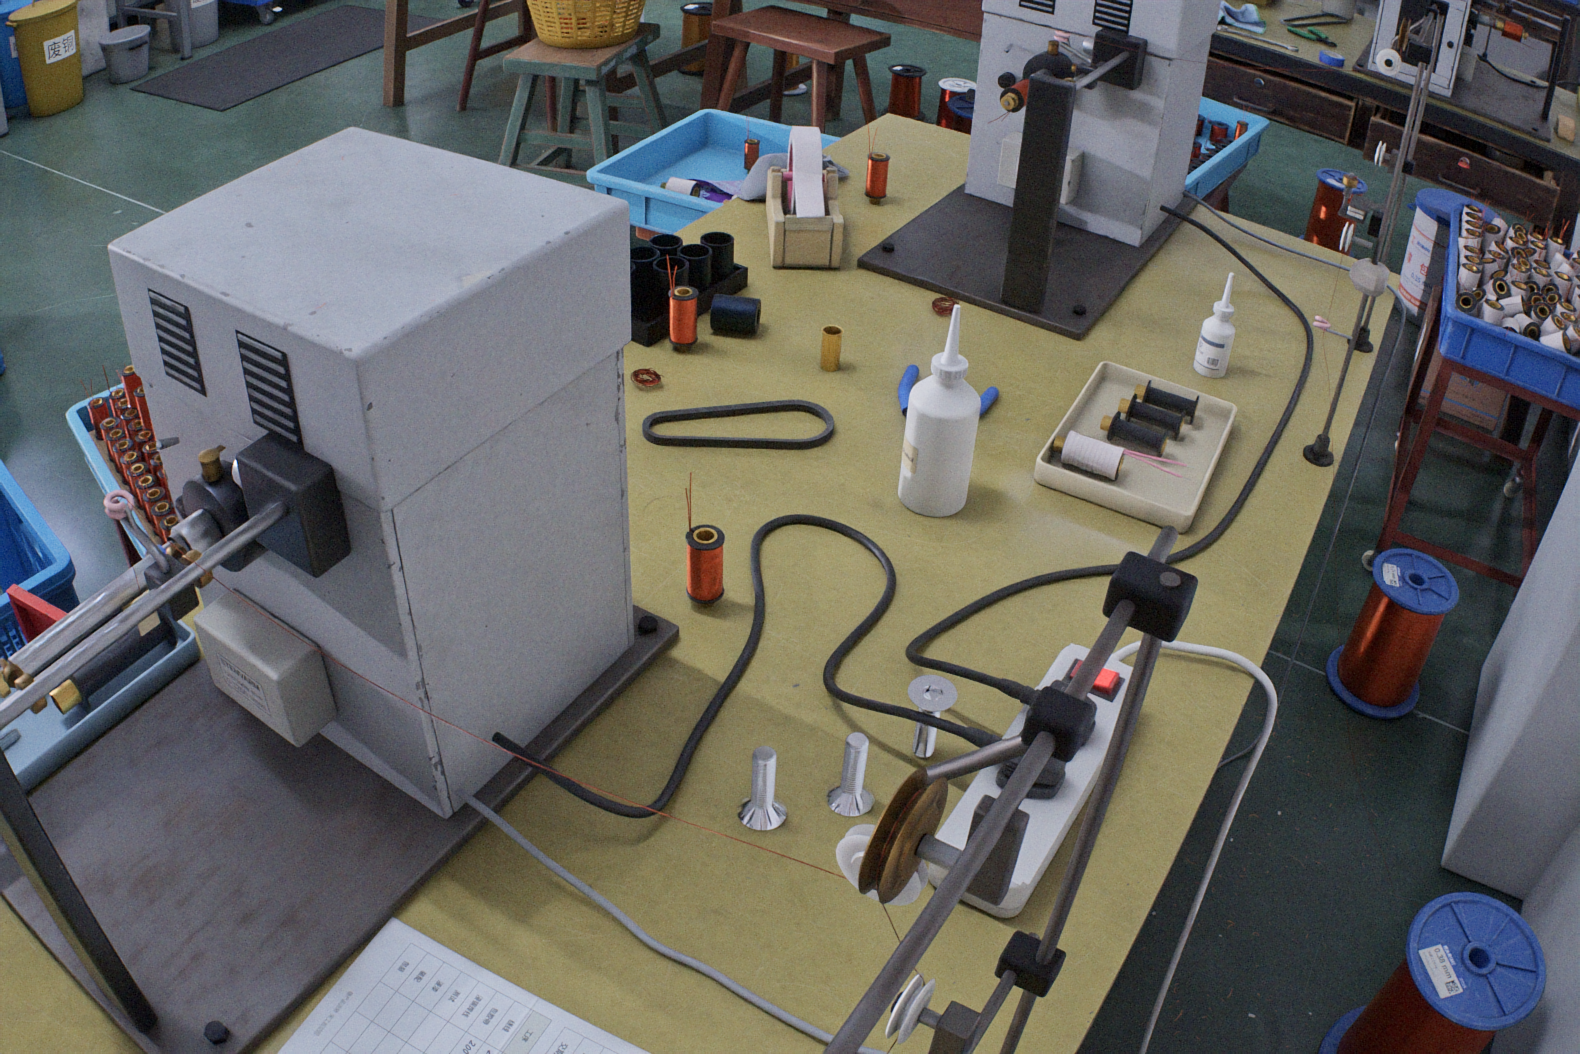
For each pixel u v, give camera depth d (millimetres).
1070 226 1460
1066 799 742
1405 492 2095
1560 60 2219
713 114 2214
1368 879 1652
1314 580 2196
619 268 687
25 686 493
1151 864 747
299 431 593
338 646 694
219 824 710
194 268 600
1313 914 1606
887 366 1197
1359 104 2398
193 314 602
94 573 2026
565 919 697
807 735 824
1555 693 1426
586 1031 637
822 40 2882
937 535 998
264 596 721
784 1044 640
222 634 706
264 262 605
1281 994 1501
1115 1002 1499
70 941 553
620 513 792
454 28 4008
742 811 765
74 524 2129
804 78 3647
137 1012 574
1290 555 1000
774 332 1237
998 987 431
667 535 981
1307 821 1743
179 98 4057
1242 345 1281
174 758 748
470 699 714
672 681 857
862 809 773
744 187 1502
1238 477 1085
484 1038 627
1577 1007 1146
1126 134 1362
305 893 678
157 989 609
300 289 582
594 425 731
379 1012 632
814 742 820
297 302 571
